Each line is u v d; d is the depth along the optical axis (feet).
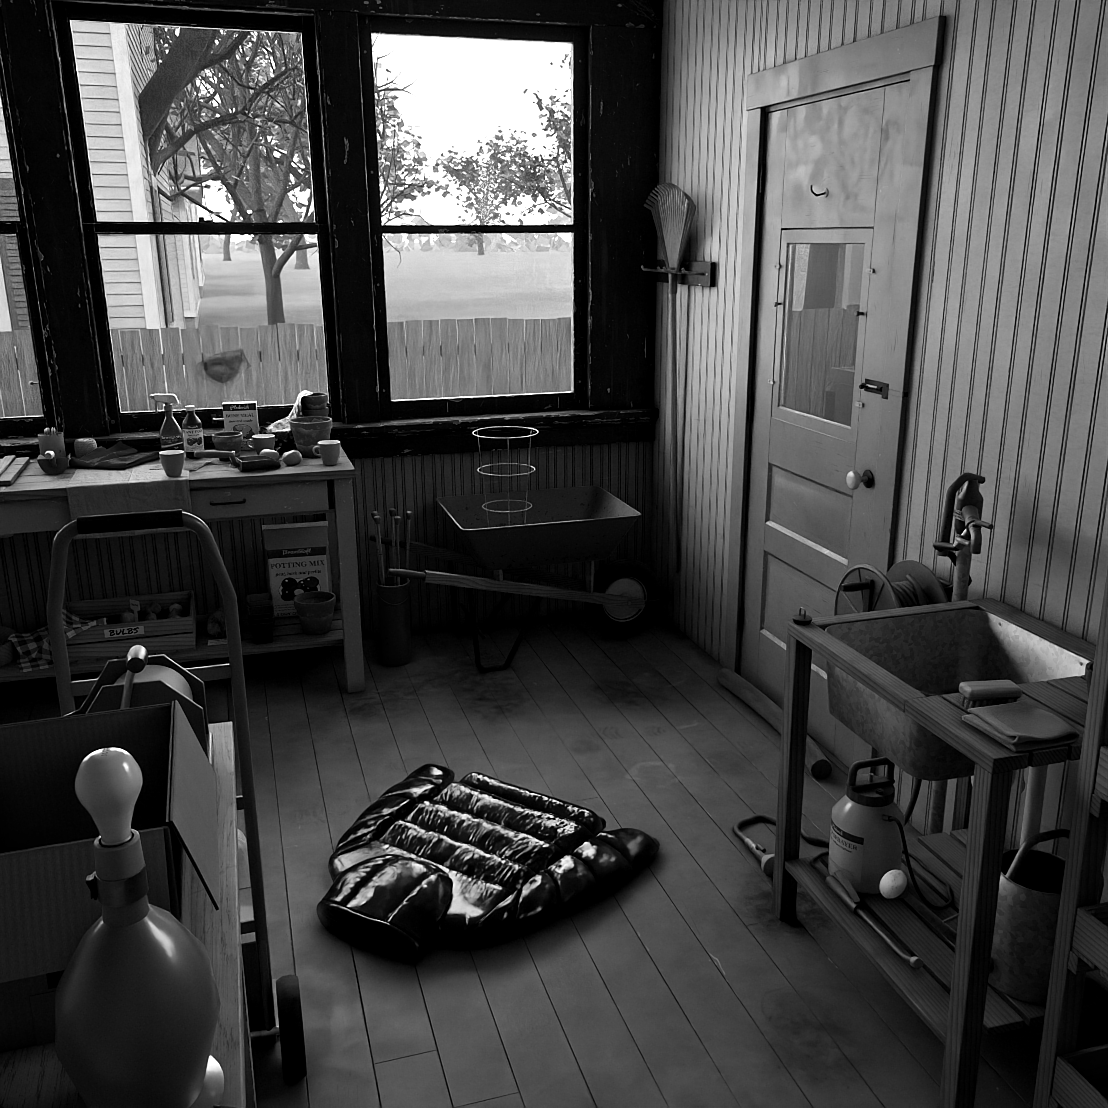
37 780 4.505
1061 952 6.185
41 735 4.458
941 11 8.843
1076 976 6.199
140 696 5.258
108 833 3.107
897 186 9.603
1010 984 7.126
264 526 13.736
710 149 13.056
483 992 8.031
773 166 11.663
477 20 13.468
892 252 9.753
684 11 13.420
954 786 9.560
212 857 4.002
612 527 13.741
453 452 14.758
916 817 10.159
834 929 8.733
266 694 13.260
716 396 13.488
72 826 4.603
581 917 8.895
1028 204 8.083
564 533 13.584
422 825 9.870
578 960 8.373
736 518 13.112
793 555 11.983
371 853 9.352
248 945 7.383
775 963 8.331
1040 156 7.931
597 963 8.338
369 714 12.681
